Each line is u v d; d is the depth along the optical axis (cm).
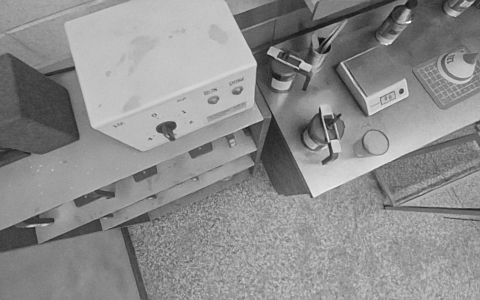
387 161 79.5
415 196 165.6
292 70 72.3
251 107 47.4
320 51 80.0
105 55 32.5
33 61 49.4
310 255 155.0
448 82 87.3
